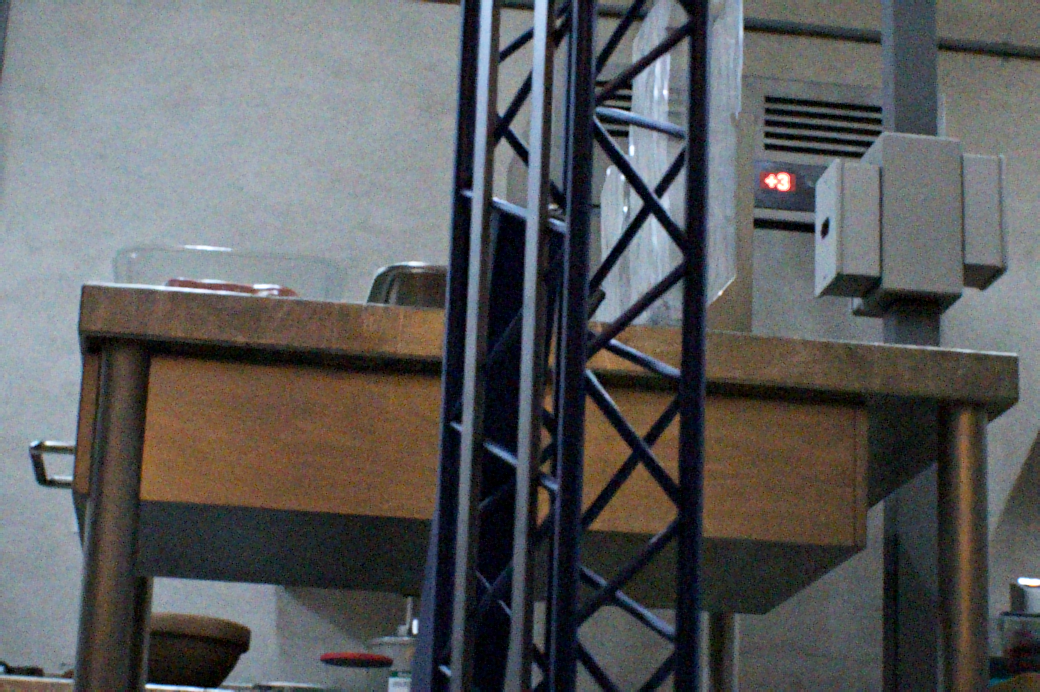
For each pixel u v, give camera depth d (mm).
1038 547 4854
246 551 1910
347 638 4605
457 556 987
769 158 4194
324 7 4931
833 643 3984
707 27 989
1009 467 4889
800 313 4126
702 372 951
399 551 1884
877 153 2316
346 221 4820
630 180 960
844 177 2292
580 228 940
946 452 1822
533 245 966
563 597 902
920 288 2269
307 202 4818
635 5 1045
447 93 4921
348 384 1777
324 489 1754
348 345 1750
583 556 1875
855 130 4231
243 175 4814
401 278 1815
